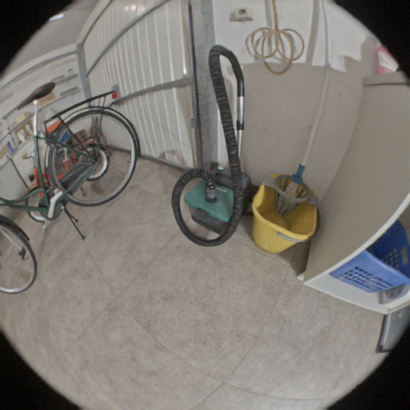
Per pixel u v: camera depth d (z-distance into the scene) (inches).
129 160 57.97
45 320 9.69
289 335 13.01
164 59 22.41
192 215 28.50
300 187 24.77
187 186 40.74
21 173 33.90
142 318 16.96
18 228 12.54
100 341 12.02
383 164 5.57
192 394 6.89
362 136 9.78
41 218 28.94
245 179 26.51
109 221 32.53
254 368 9.99
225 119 14.76
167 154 47.83
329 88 11.20
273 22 7.33
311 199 20.42
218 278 22.24
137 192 40.38
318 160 20.77
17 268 15.38
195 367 11.09
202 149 32.47
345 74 7.27
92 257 24.78
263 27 8.75
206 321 16.98
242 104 20.48
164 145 45.26
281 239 19.09
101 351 10.49
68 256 24.08
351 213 11.15
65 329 10.88
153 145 49.30
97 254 25.45
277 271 21.83
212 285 21.40
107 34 17.54
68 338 9.61
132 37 18.42
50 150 16.81
